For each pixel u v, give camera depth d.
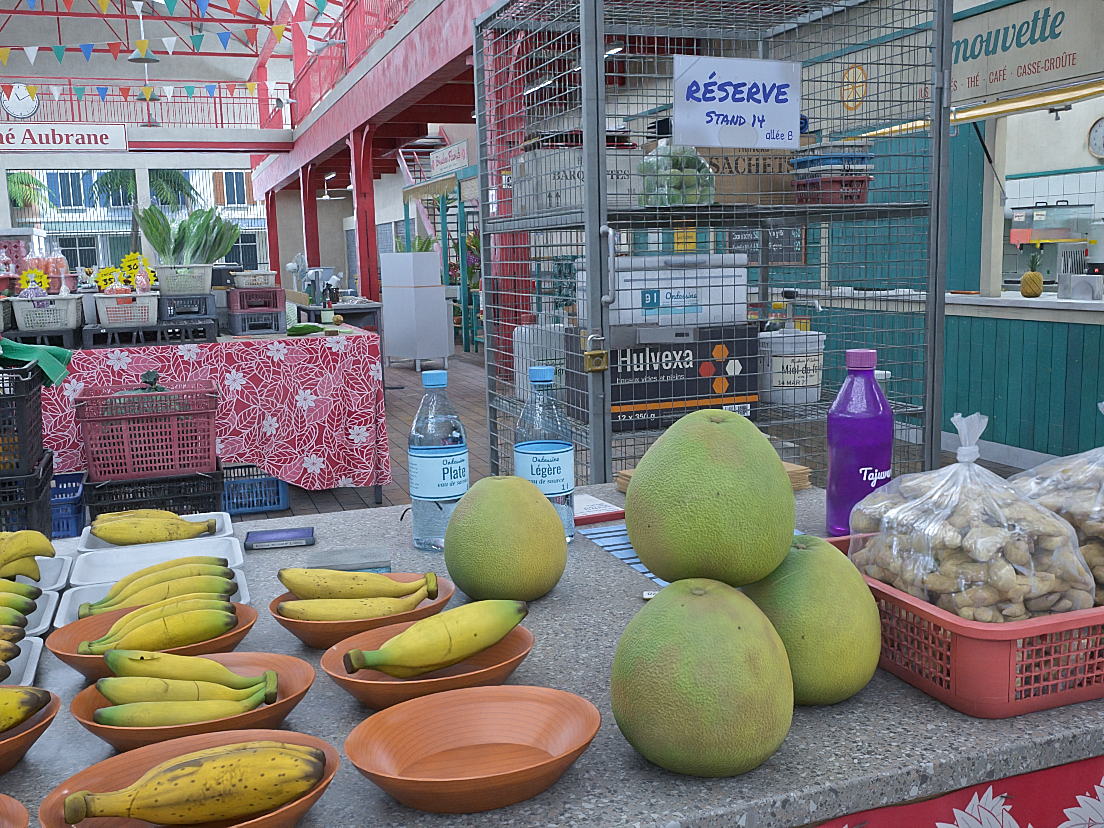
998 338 5.892
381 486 5.394
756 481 0.825
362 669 0.982
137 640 1.003
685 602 0.784
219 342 5.043
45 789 0.806
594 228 2.434
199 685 0.879
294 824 0.720
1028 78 5.533
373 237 17.830
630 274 2.597
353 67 17.357
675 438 0.856
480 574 1.164
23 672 1.001
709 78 2.478
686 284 2.657
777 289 7.896
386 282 11.855
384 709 0.833
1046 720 0.873
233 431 5.070
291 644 1.094
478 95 3.183
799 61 2.555
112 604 1.181
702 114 2.485
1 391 3.634
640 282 2.610
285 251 37.634
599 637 1.089
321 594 1.108
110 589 1.215
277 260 33.289
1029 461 5.742
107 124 23.493
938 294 2.774
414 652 0.932
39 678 1.023
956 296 6.132
